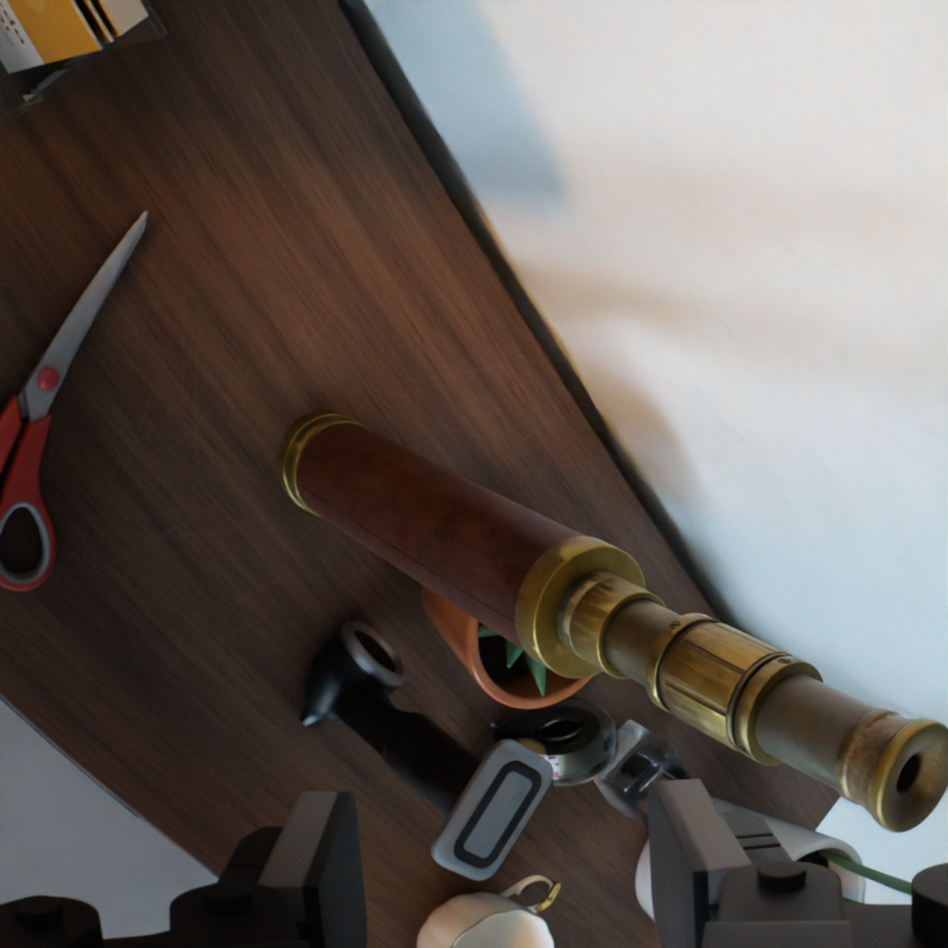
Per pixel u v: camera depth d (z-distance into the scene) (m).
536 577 0.439
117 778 0.538
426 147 0.663
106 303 0.506
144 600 0.543
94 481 0.514
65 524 0.504
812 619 0.810
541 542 0.456
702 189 0.517
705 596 0.920
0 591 0.479
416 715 0.572
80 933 0.082
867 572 0.697
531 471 0.730
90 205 0.491
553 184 0.598
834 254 0.492
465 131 0.618
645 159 0.528
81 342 0.494
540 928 0.729
